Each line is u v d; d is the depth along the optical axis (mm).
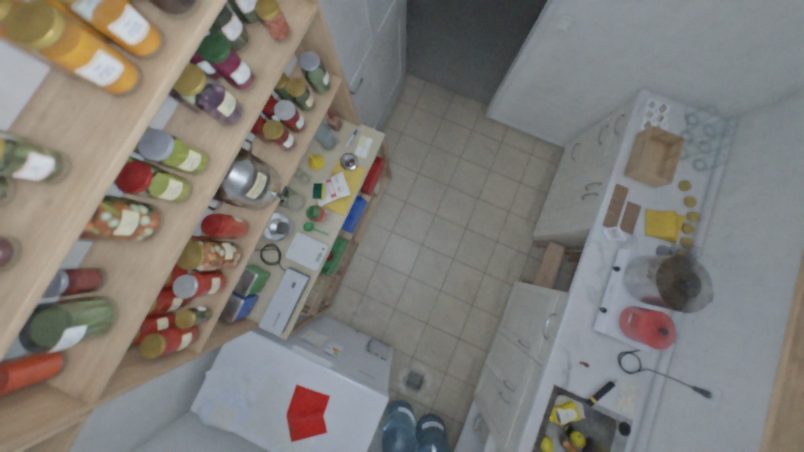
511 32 2731
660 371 1390
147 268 716
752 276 1208
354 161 1546
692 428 1184
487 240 2415
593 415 1524
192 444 1405
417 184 2493
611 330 1370
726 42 1278
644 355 1425
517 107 2302
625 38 1446
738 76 1390
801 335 871
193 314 945
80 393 670
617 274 1436
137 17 475
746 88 1426
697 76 1472
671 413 1281
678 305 1198
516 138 2560
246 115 781
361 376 1549
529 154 2536
